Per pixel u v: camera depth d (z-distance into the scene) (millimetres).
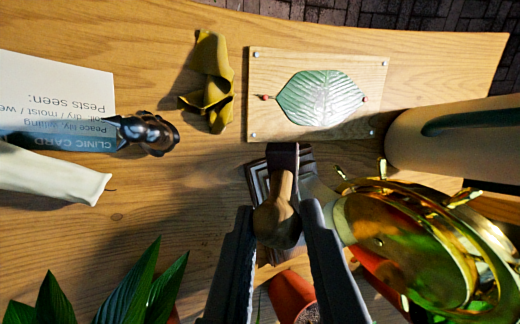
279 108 339
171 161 304
